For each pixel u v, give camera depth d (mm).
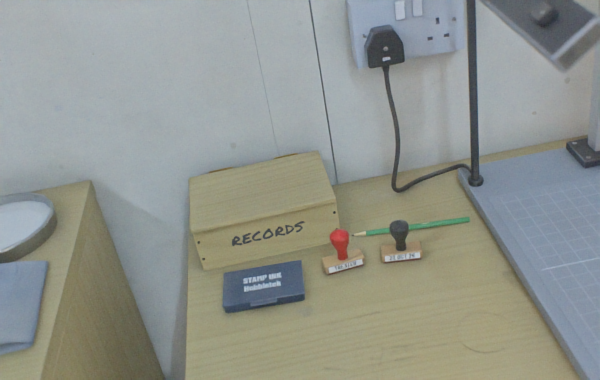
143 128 976
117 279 1036
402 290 845
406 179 1048
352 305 835
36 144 966
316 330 809
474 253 883
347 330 802
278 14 917
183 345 1197
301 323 822
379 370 745
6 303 760
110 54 914
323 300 850
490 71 1004
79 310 838
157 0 886
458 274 854
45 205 939
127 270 1099
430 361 745
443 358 746
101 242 991
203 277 921
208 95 963
